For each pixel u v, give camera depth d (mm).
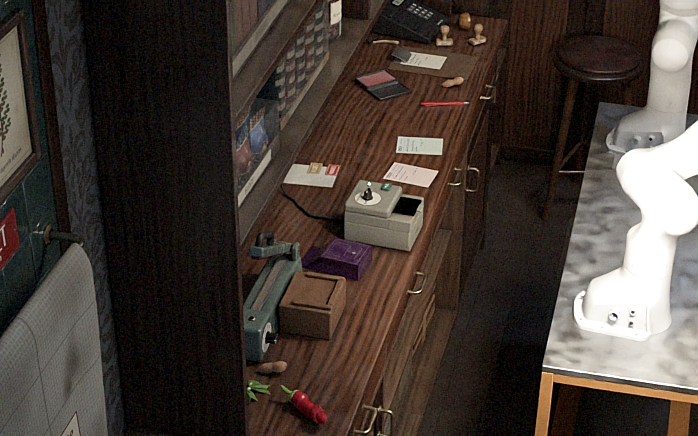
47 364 2186
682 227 2835
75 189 2445
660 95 3624
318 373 2989
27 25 2148
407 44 4378
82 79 2399
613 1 5088
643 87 5242
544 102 5384
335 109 4005
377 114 3981
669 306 3077
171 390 2750
